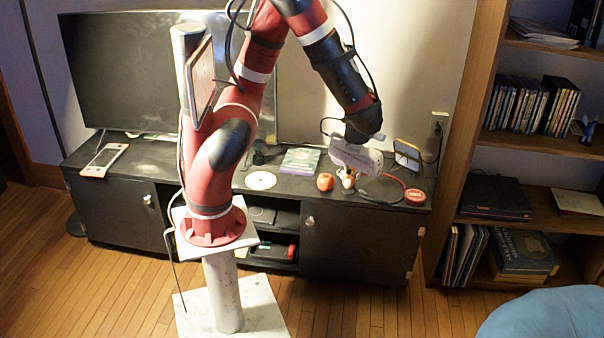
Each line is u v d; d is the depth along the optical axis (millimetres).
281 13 838
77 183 1516
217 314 1365
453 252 1464
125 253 1774
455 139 1442
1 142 2640
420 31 1380
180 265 1730
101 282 1615
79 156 1537
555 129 1259
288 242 1727
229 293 1298
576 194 1483
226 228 1125
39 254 1724
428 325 1485
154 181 1433
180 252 1077
